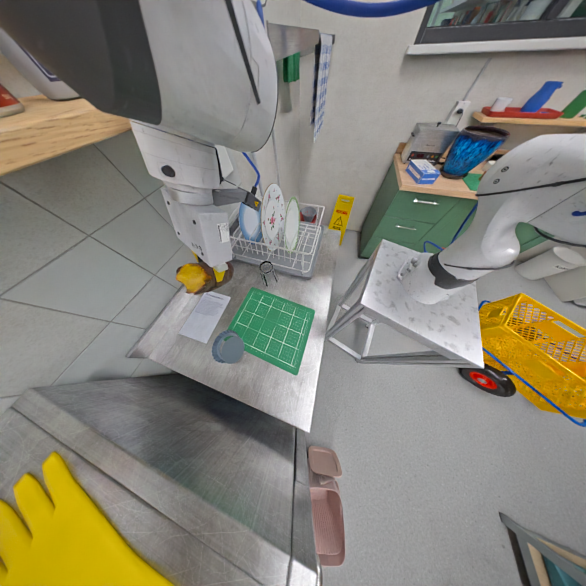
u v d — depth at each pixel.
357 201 1.702
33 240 0.231
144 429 0.224
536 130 0.968
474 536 0.758
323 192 1.737
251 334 0.463
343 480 0.867
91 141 0.143
